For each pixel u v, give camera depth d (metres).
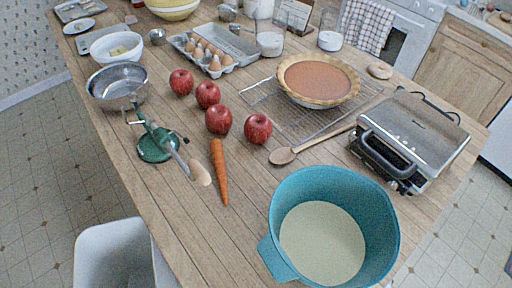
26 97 2.124
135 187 0.578
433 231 1.479
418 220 0.547
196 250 0.495
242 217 0.542
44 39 1.972
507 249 1.388
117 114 0.726
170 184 0.587
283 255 0.370
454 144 0.556
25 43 1.881
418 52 1.730
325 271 0.439
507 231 1.467
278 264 0.362
